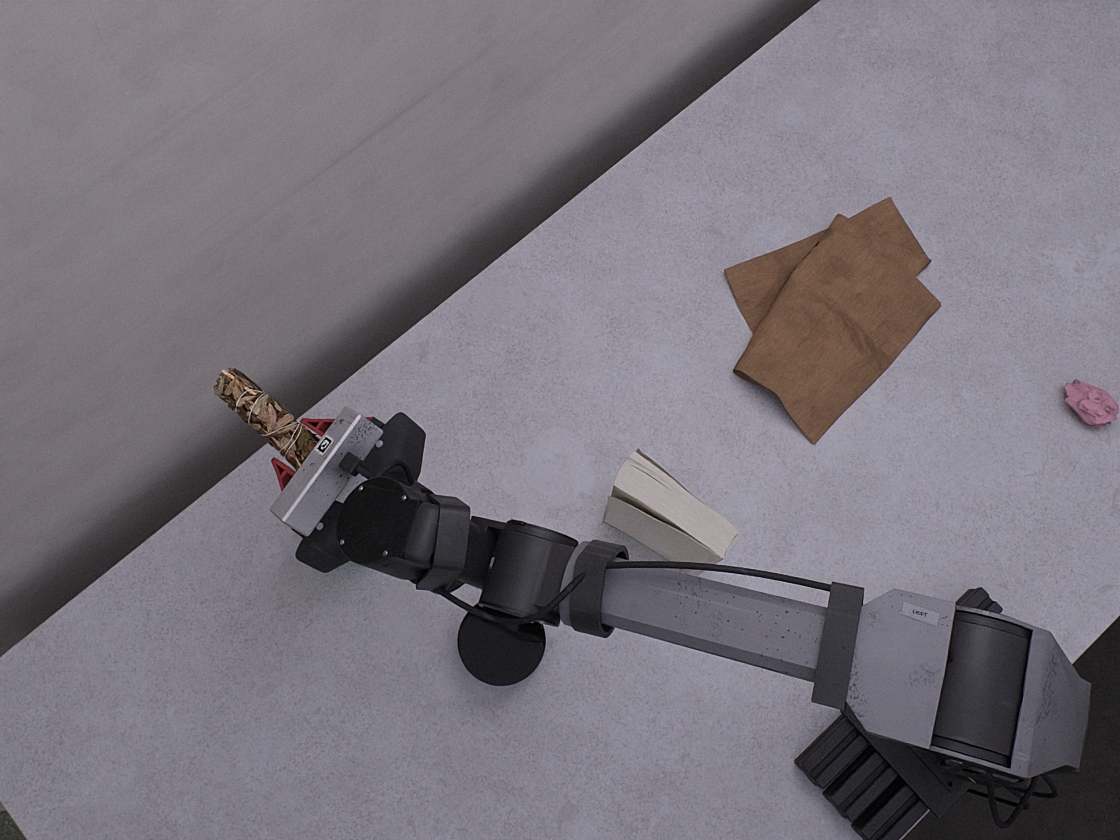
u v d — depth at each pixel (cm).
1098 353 101.9
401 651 94.1
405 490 59.8
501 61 82.6
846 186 106.8
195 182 67.4
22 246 60.7
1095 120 108.9
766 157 107.6
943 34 111.6
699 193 106.5
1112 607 95.3
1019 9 112.5
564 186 114.2
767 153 107.8
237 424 103.6
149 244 69.3
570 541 61.6
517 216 111.6
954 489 98.3
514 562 60.4
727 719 92.6
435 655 94.0
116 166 60.9
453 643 94.3
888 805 87.8
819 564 96.3
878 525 97.3
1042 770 51.8
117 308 72.6
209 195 69.6
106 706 92.7
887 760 88.2
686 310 103.0
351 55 68.2
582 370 101.3
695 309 103.1
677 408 100.3
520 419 100.0
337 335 103.3
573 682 93.4
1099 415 97.4
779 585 95.8
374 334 110.0
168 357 83.2
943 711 51.2
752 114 109.0
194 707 92.7
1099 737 168.4
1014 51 111.1
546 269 104.2
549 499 97.9
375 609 95.1
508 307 103.1
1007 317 102.9
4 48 48.9
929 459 99.0
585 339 102.2
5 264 60.9
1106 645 172.4
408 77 75.0
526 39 82.6
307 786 91.0
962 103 109.4
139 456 93.9
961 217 105.8
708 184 106.8
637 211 105.9
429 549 58.2
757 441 99.5
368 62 70.1
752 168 107.3
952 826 164.7
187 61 58.0
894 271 101.9
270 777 91.2
